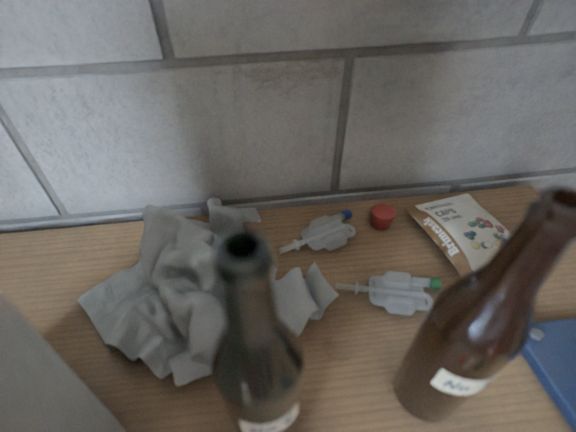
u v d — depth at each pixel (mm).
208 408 360
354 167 566
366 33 423
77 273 490
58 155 491
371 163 564
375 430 342
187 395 370
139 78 430
